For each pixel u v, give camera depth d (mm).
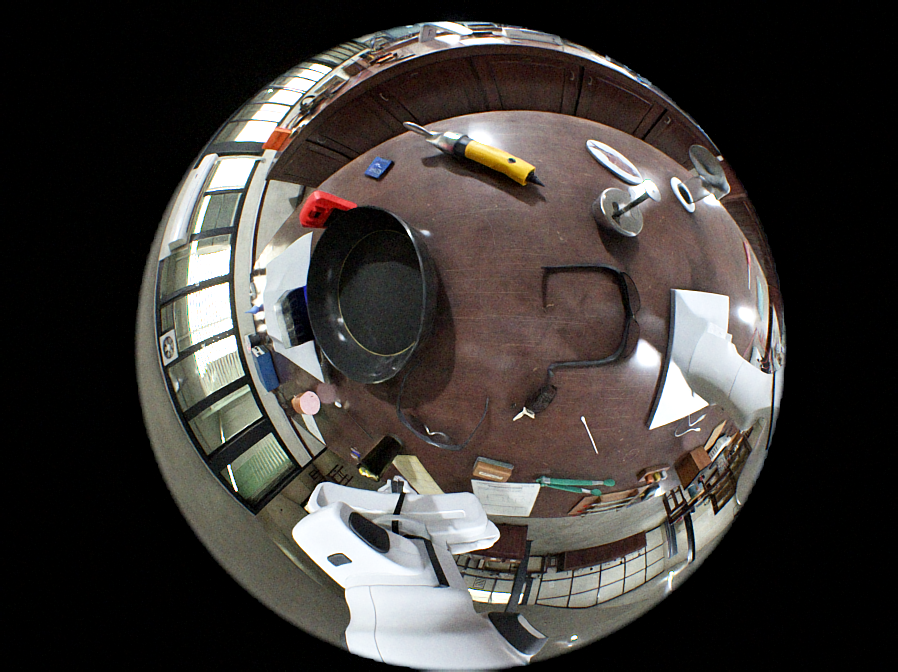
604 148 107
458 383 353
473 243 265
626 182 129
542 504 420
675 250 132
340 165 855
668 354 192
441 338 334
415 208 268
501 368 318
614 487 321
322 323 354
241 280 888
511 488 418
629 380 244
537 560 2692
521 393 321
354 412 515
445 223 265
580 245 214
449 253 282
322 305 352
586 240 208
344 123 354
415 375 379
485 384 337
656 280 175
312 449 1940
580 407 292
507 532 1893
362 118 378
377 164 238
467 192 236
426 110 458
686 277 135
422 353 356
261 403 1245
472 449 403
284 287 453
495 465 383
